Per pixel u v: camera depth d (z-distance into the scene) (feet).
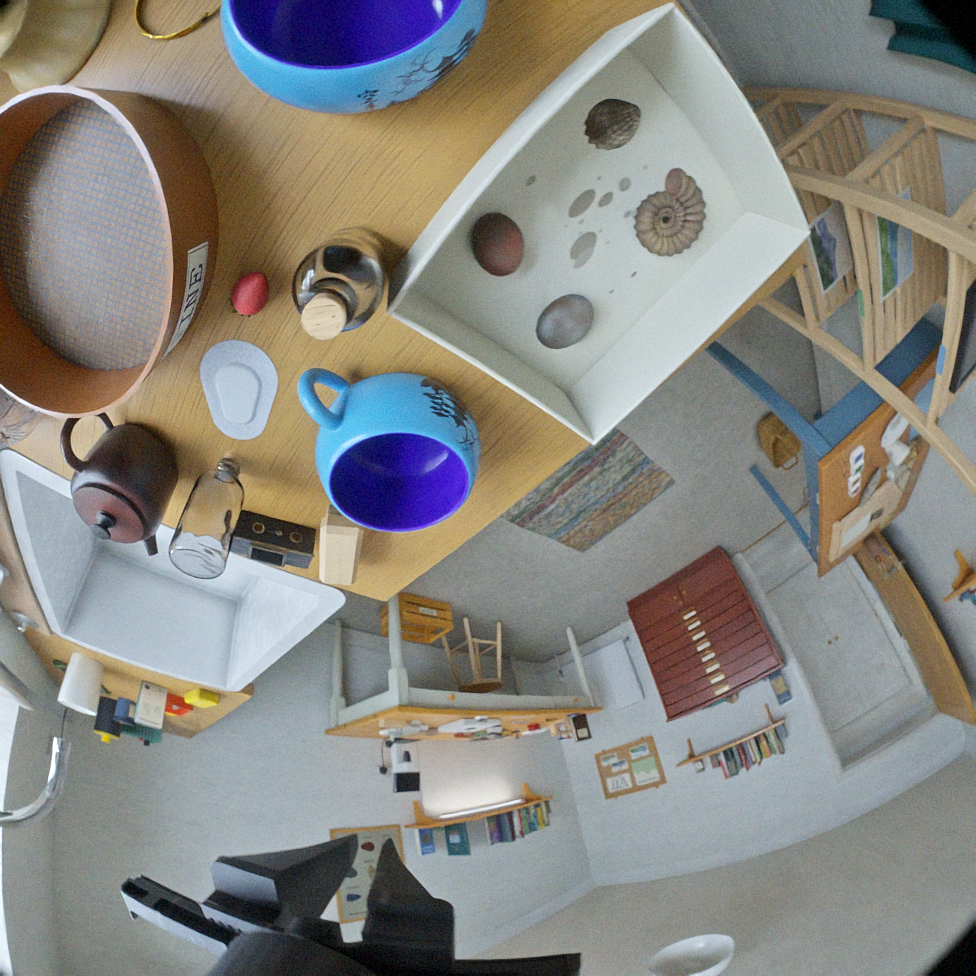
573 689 10.699
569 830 8.037
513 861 6.447
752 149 0.370
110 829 2.523
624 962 2.704
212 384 0.725
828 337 2.101
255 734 5.277
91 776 2.842
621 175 0.527
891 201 0.683
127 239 0.452
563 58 0.366
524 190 0.547
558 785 9.029
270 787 4.798
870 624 8.717
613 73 0.377
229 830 3.814
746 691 7.197
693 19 1.188
